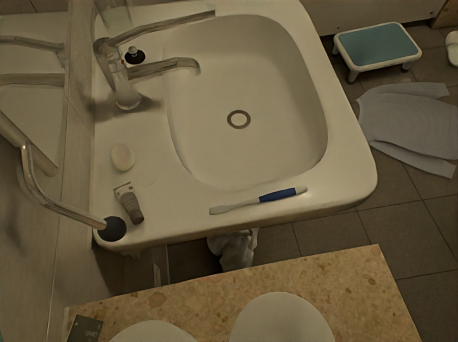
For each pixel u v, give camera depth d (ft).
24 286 1.210
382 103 5.732
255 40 2.998
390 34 6.032
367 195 1.991
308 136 2.550
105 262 2.048
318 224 4.649
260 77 2.985
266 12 2.837
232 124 2.724
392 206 4.805
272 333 1.155
